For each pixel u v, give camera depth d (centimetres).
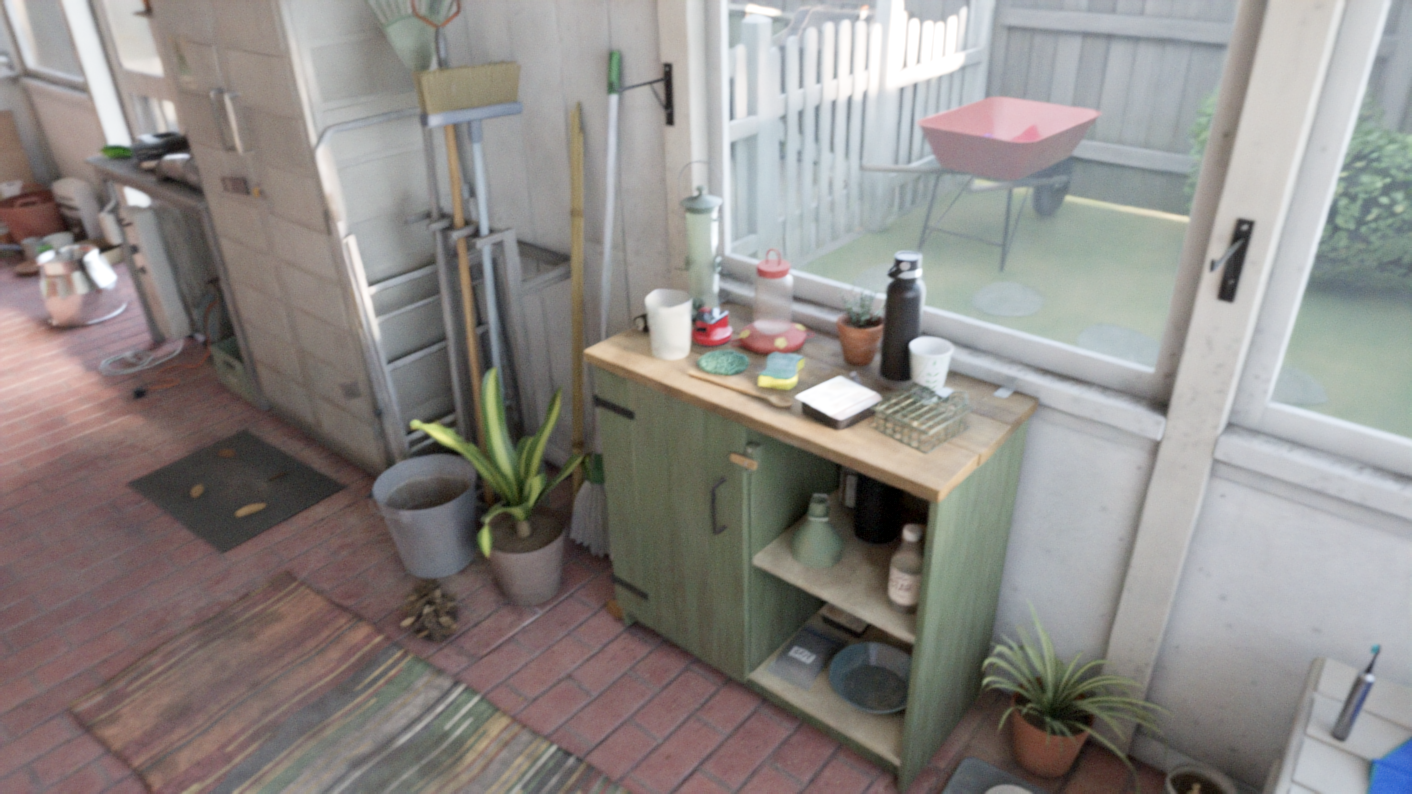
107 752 210.5
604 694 222.8
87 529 284.8
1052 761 195.2
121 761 208.0
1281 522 163.1
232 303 324.4
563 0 225.5
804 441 170.3
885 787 198.3
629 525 220.0
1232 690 182.1
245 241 294.3
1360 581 158.2
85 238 504.0
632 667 230.5
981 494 175.3
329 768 204.9
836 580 191.5
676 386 187.9
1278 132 138.2
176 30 268.0
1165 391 170.3
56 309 413.7
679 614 221.2
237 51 249.0
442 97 215.2
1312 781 136.1
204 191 300.8
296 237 269.5
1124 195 519.3
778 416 176.6
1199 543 174.6
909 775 195.5
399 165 264.0
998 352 189.6
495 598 253.3
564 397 292.0
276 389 326.8
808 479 207.3
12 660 236.2
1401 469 149.8
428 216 252.3
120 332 411.3
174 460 318.0
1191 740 192.7
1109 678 190.5
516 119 254.3
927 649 178.7
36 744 212.4
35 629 245.9
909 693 183.1
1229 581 173.7
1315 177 141.8
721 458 188.8
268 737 212.6
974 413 176.4
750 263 223.6
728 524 195.8
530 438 253.9
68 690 226.9
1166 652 188.4
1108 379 176.5
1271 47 134.5
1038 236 490.3
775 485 196.7
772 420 175.4
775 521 201.5
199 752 209.0
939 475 158.3
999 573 201.0
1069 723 194.9
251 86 251.5
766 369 187.7
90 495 300.5
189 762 206.5
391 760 206.5
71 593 258.5
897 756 194.0
